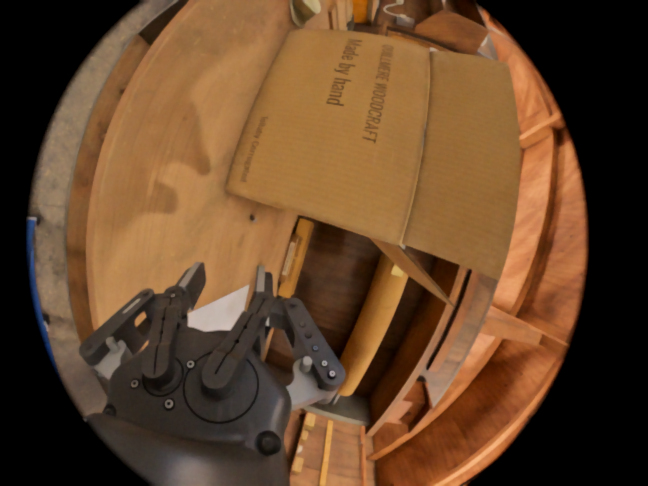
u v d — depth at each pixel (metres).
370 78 0.165
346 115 0.177
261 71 0.185
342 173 0.183
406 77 0.154
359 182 0.180
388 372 0.645
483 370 0.907
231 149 0.204
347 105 0.175
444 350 0.598
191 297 0.104
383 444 1.257
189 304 0.103
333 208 0.188
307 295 0.754
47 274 0.218
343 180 0.183
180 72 0.092
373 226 0.179
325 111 0.182
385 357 0.680
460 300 0.598
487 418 0.559
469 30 0.354
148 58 0.064
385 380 0.633
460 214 0.139
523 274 0.952
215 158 0.183
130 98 0.067
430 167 0.157
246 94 0.183
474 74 0.110
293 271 0.634
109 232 0.086
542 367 0.385
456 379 1.135
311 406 0.594
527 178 1.148
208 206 0.200
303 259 0.697
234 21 0.102
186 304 0.098
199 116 0.136
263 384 0.055
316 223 0.744
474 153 0.127
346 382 0.560
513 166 0.100
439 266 0.580
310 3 0.151
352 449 1.297
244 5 0.096
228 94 0.157
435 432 0.883
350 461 1.128
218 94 0.144
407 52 0.147
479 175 0.125
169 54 0.073
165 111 0.100
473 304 0.586
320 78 0.179
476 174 0.127
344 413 0.581
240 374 0.056
